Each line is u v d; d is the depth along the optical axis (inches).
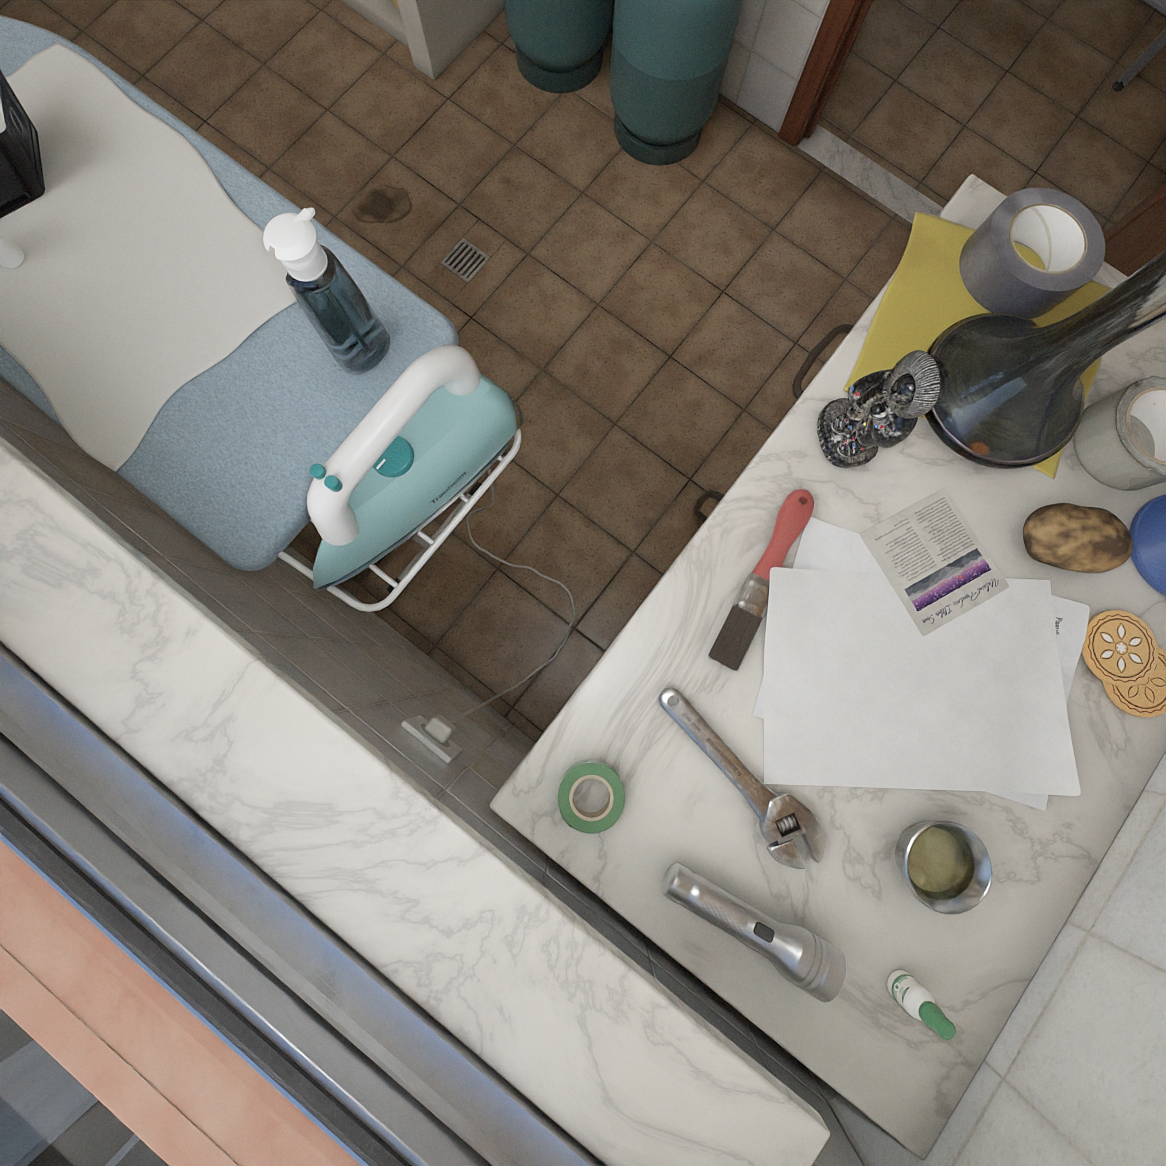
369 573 57.24
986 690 22.05
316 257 18.62
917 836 20.14
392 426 19.22
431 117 65.09
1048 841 21.36
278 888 17.24
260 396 24.19
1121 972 18.49
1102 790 21.67
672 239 63.35
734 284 62.68
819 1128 16.57
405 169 64.00
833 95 66.55
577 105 65.66
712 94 57.70
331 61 65.91
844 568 22.71
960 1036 20.31
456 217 63.23
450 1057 16.79
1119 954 18.88
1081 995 19.04
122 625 18.30
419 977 16.95
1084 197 65.21
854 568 22.72
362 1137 14.75
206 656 18.21
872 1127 22.16
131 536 26.77
